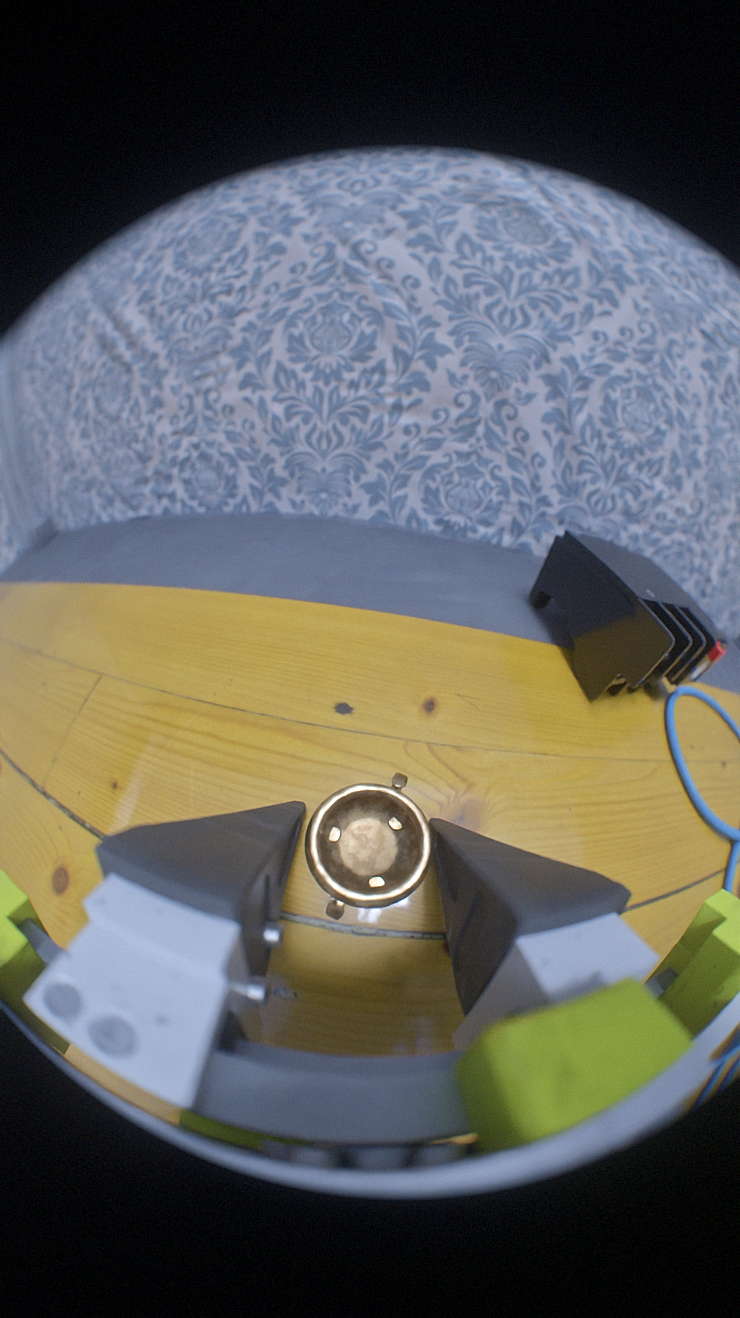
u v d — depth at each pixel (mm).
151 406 134
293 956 62
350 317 106
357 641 146
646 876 85
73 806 68
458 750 116
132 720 99
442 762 112
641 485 168
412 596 177
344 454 188
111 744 90
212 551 187
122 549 185
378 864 82
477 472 192
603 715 138
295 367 134
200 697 113
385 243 57
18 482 118
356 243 56
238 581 167
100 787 77
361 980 60
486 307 94
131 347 81
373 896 62
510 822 99
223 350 113
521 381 133
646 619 103
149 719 101
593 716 137
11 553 159
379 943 69
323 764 105
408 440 178
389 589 179
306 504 222
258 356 123
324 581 176
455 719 125
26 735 74
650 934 67
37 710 84
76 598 139
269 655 133
